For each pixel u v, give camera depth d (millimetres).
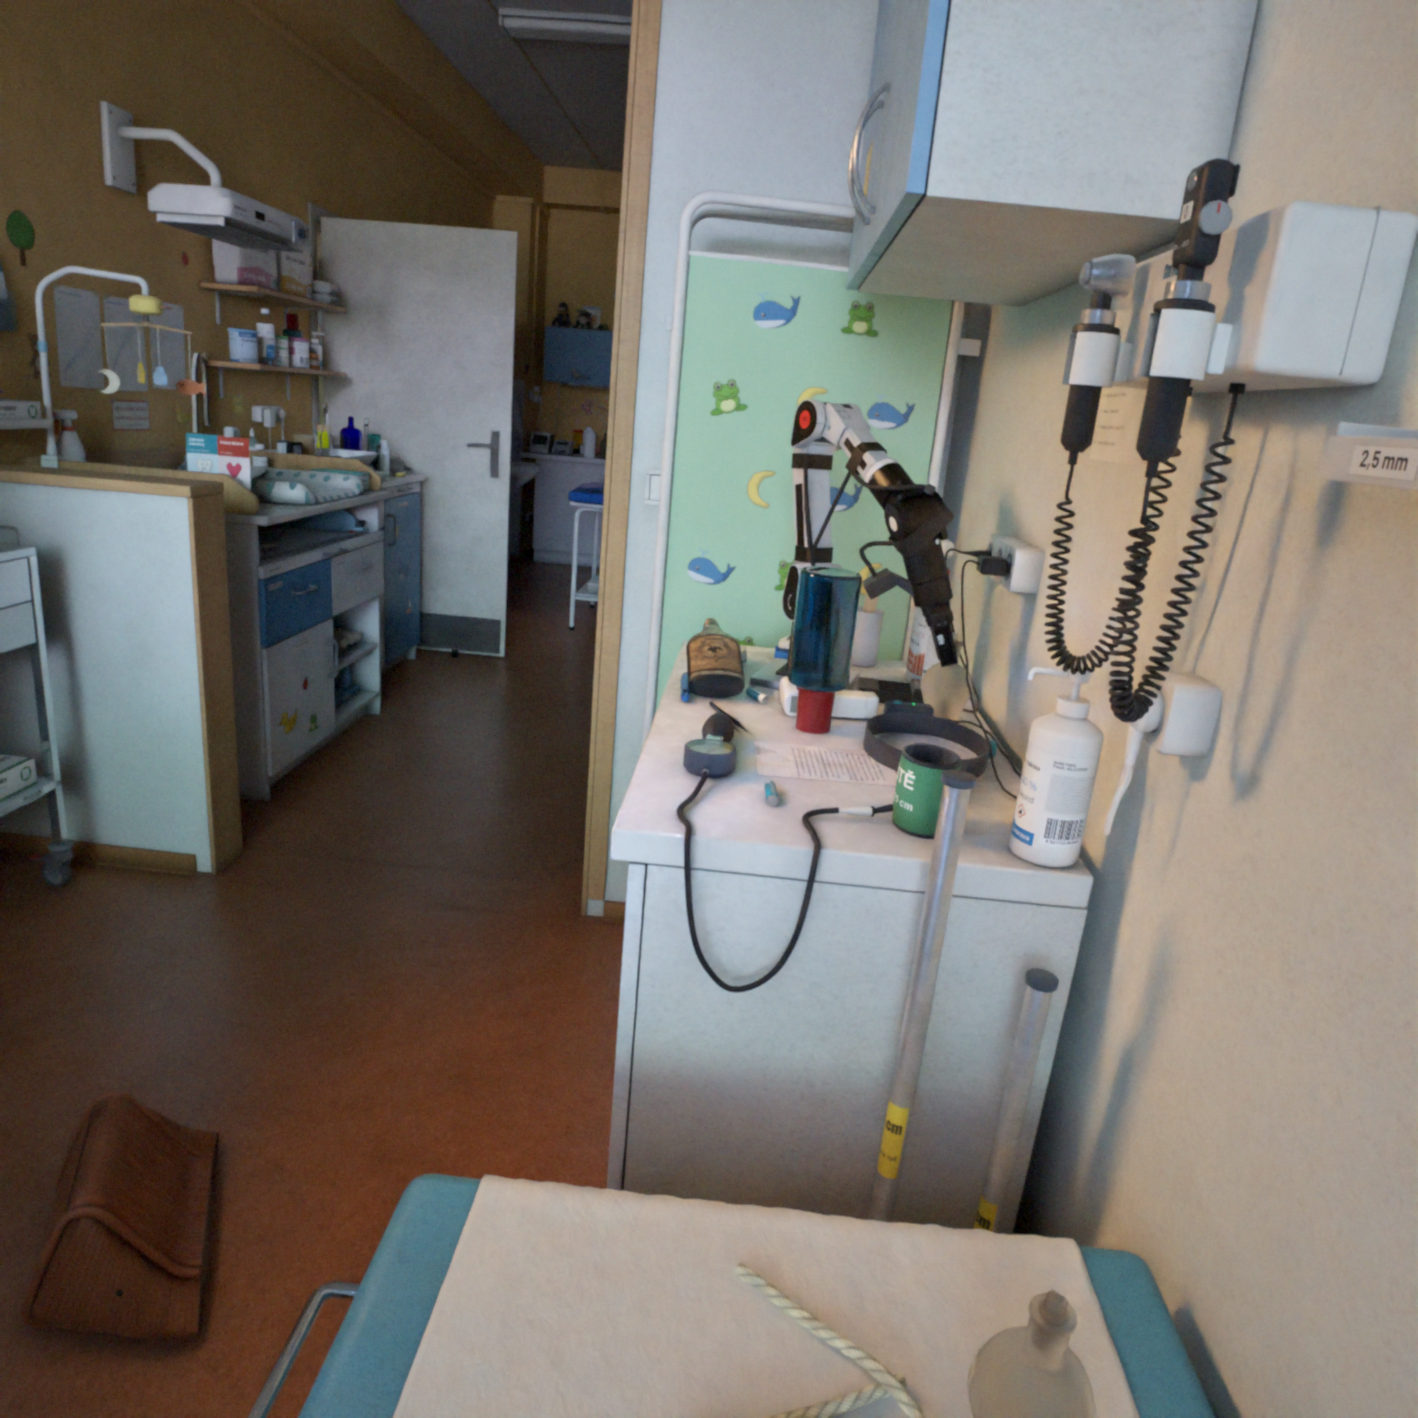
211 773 2532
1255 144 862
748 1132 1112
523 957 2362
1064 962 1027
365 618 3873
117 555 2380
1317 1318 616
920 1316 709
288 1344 680
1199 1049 810
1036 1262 764
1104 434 1189
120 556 2381
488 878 2729
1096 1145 999
